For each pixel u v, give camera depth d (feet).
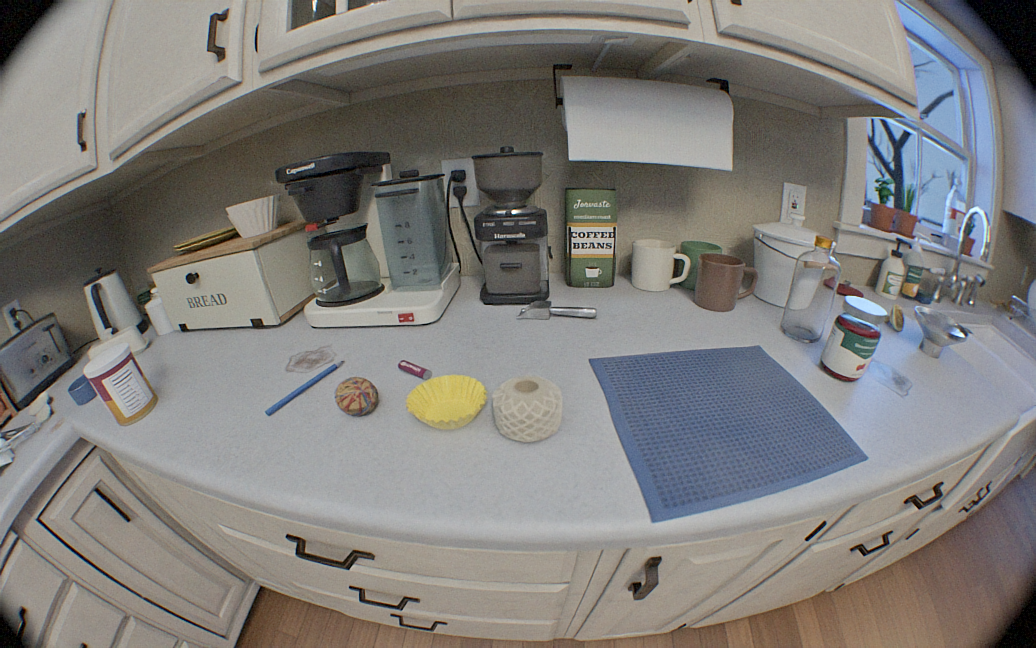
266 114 1.844
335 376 1.488
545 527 0.814
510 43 1.199
